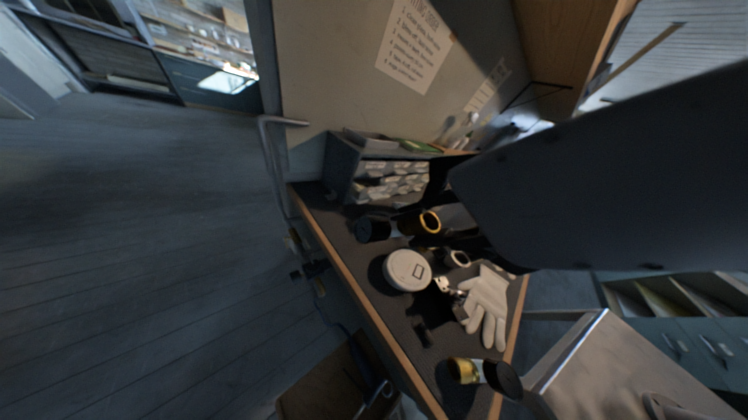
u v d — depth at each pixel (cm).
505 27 41.8
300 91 30.4
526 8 36.9
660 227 5.4
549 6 34.5
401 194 60.7
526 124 124.7
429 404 20.1
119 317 64.0
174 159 149.0
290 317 79.9
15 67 134.6
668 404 25.9
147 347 60.2
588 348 30.8
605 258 6.7
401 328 26.0
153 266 80.3
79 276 69.9
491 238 9.5
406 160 49.7
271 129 38.5
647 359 32.8
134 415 49.4
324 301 77.5
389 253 38.2
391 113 46.2
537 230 7.7
